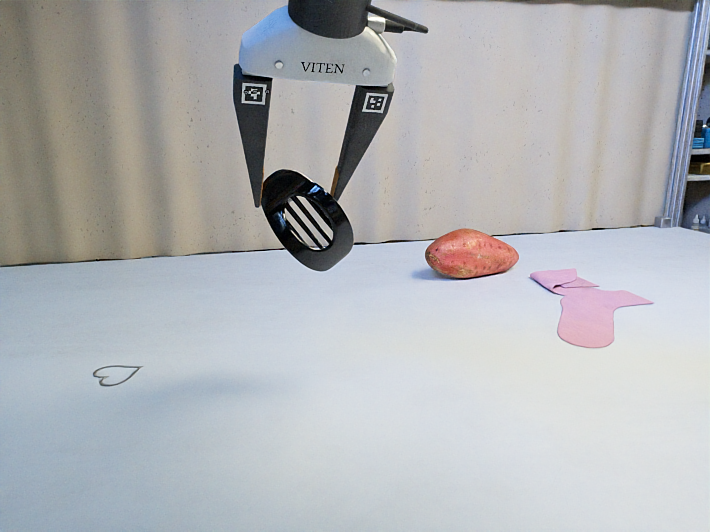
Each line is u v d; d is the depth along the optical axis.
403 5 1.173
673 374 0.608
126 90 1.086
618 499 0.409
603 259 1.111
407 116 1.236
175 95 1.105
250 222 1.209
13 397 0.573
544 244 1.250
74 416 0.535
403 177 1.274
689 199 2.180
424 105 1.230
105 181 1.117
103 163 1.107
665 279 0.968
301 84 1.164
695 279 0.966
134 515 0.398
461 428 0.506
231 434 0.501
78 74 1.061
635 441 0.483
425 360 0.651
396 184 1.279
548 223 1.375
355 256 1.159
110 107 1.079
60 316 0.815
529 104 1.296
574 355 0.660
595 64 1.298
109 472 0.448
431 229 1.317
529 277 0.989
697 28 1.301
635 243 1.250
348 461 0.459
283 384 0.595
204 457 0.467
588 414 0.528
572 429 0.502
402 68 1.208
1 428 0.515
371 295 0.897
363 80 0.397
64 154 1.088
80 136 1.091
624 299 0.855
